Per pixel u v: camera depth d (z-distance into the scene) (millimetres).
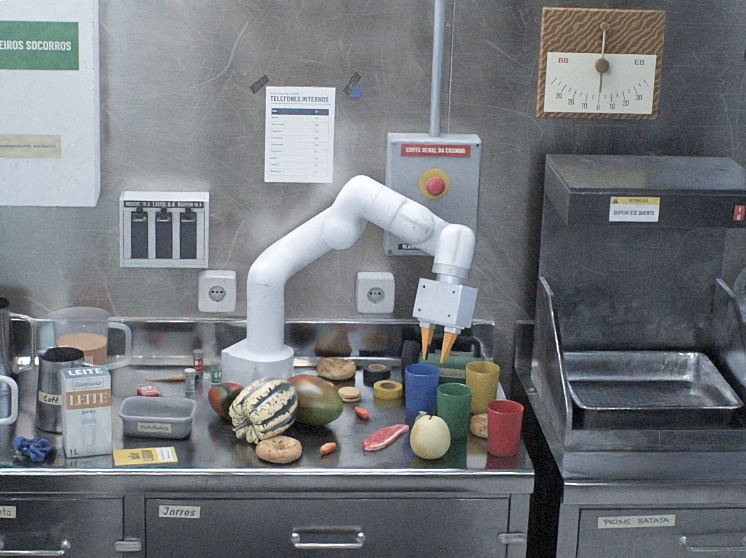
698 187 3393
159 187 3672
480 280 3800
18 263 3698
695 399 3647
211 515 3297
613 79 3662
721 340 3675
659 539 3339
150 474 3232
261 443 3309
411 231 3466
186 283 3744
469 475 3288
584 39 3631
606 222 3387
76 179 3506
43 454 3262
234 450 3336
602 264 3690
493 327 3813
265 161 3668
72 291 3728
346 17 3591
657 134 3729
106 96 3601
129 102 3609
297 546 3292
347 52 3615
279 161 3670
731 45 3678
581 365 3717
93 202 3525
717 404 3582
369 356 3809
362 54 3619
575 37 3628
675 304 3733
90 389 3239
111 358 3757
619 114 3689
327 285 3773
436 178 3610
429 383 3504
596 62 3636
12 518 3265
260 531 3316
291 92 3625
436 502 3328
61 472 3218
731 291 3638
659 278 3711
